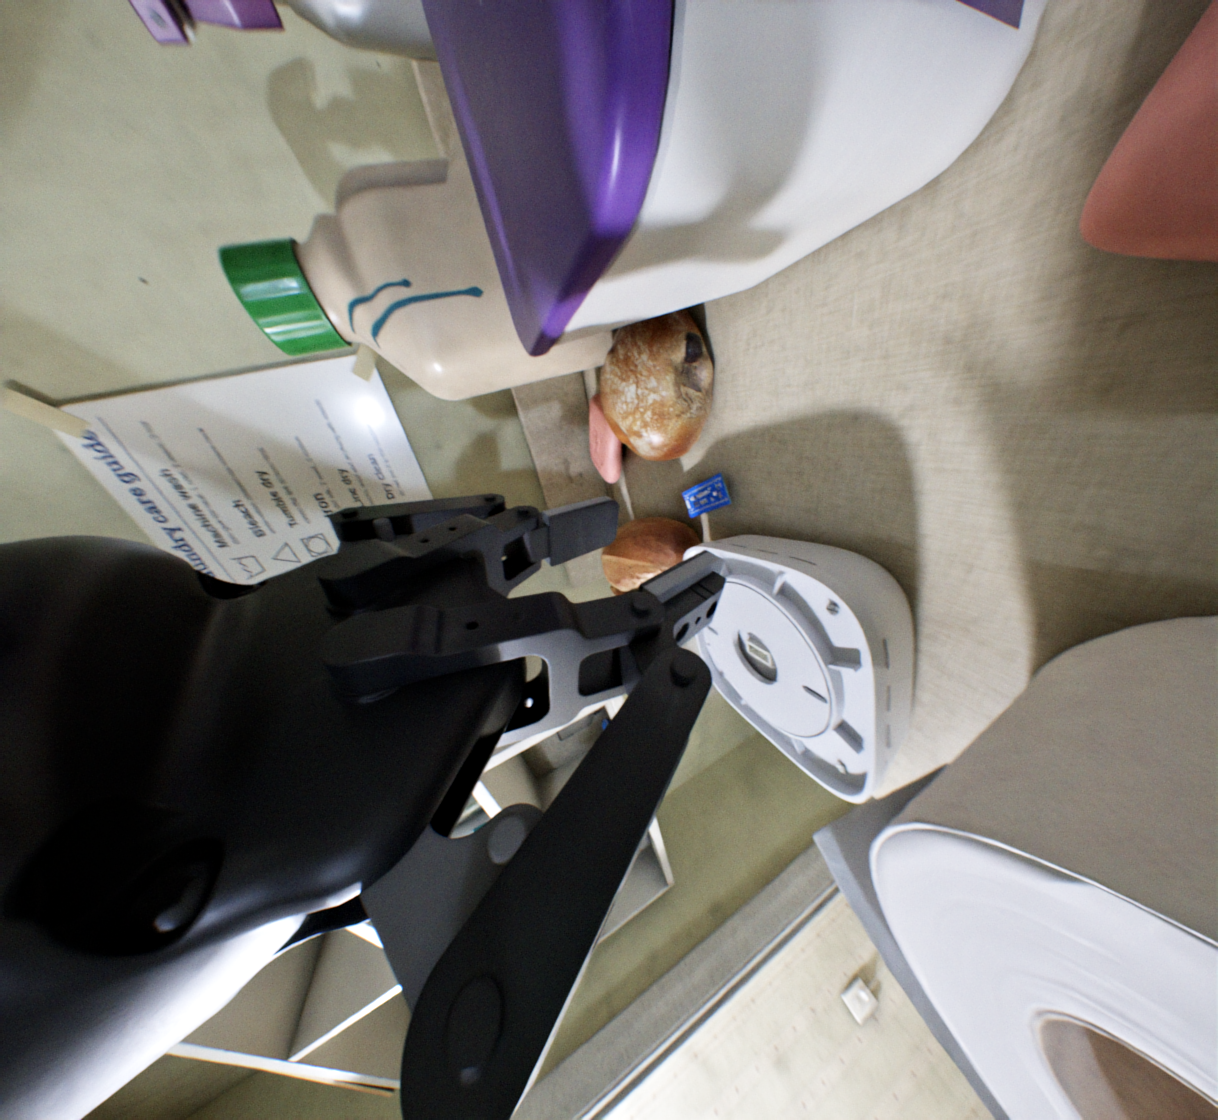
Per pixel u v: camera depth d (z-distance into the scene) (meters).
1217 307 0.062
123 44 0.213
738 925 0.638
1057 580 0.094
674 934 0.659
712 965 0.603
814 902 0.651
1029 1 0.061
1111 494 0.081
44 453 0.260
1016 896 0.053
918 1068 1.123
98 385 0.260
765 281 0.146
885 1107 1.078
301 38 0.242
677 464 0.271
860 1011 1.239
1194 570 0.073
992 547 0.106
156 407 0.275
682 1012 0.566
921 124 0.066
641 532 0.275
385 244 0.180
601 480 0.461
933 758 0.150
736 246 0.086
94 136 0.220
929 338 0.102
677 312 0.184
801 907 0.643
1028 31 0.064
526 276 0.096
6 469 0.254
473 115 0.089
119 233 0.239
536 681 0.081
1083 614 0.092
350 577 0.063
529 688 0.080
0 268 0.223
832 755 0.170
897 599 0.133
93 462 0.271
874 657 0.122
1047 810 0.053
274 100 0.247
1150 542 0.078
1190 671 0.063
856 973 1.334
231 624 0.059
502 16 0.056
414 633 0.052
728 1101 1.156
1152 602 0.080
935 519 0.118
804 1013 1.280
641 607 0.072
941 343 0.100
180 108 0.231
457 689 0.053
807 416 0.150
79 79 0.210
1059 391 0.083
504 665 0.061
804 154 0.059
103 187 0.229
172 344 0.269
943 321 0.098
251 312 0.179
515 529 0.104
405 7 0.182
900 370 0.112
